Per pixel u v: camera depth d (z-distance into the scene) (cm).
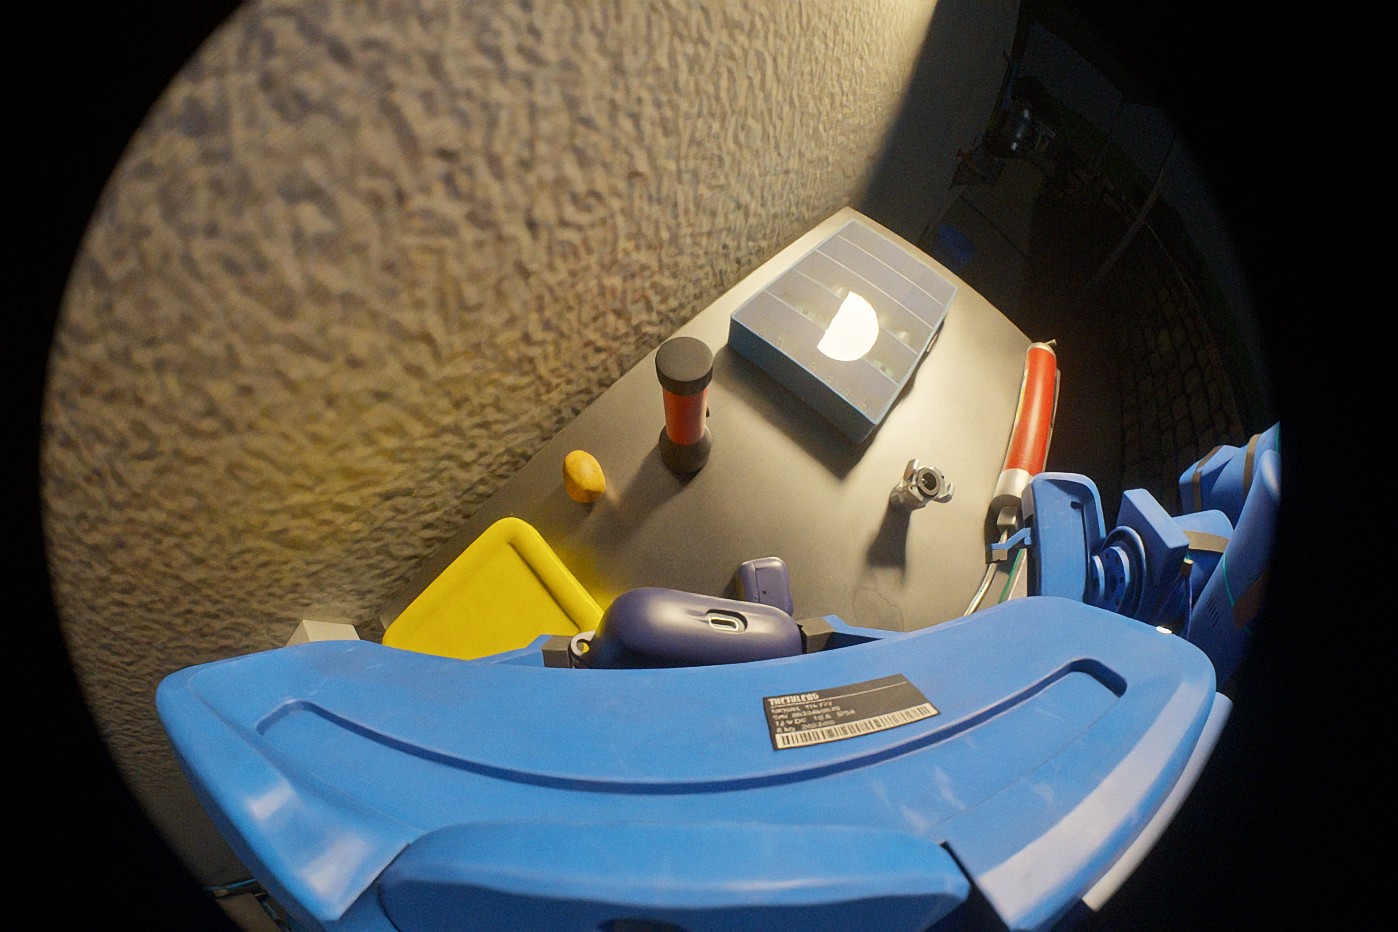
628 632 9.0
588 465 35.4
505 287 25.7
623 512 38.2
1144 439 99.3
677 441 34.7
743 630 9.8
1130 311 129.1
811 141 37.6
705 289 47.5
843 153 45.1
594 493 35.7
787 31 19.7
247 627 19.6
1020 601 6.1
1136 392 115.3
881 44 26.1
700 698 5.8
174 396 8.4
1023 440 32.7
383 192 13.8
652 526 37.5
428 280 20.3
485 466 38.3
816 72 26.7
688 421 30.8
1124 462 119.5
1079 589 16.5
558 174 21.5
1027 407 34.5
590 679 6.7
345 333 17.7
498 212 20.6
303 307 14.2
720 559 35.8
